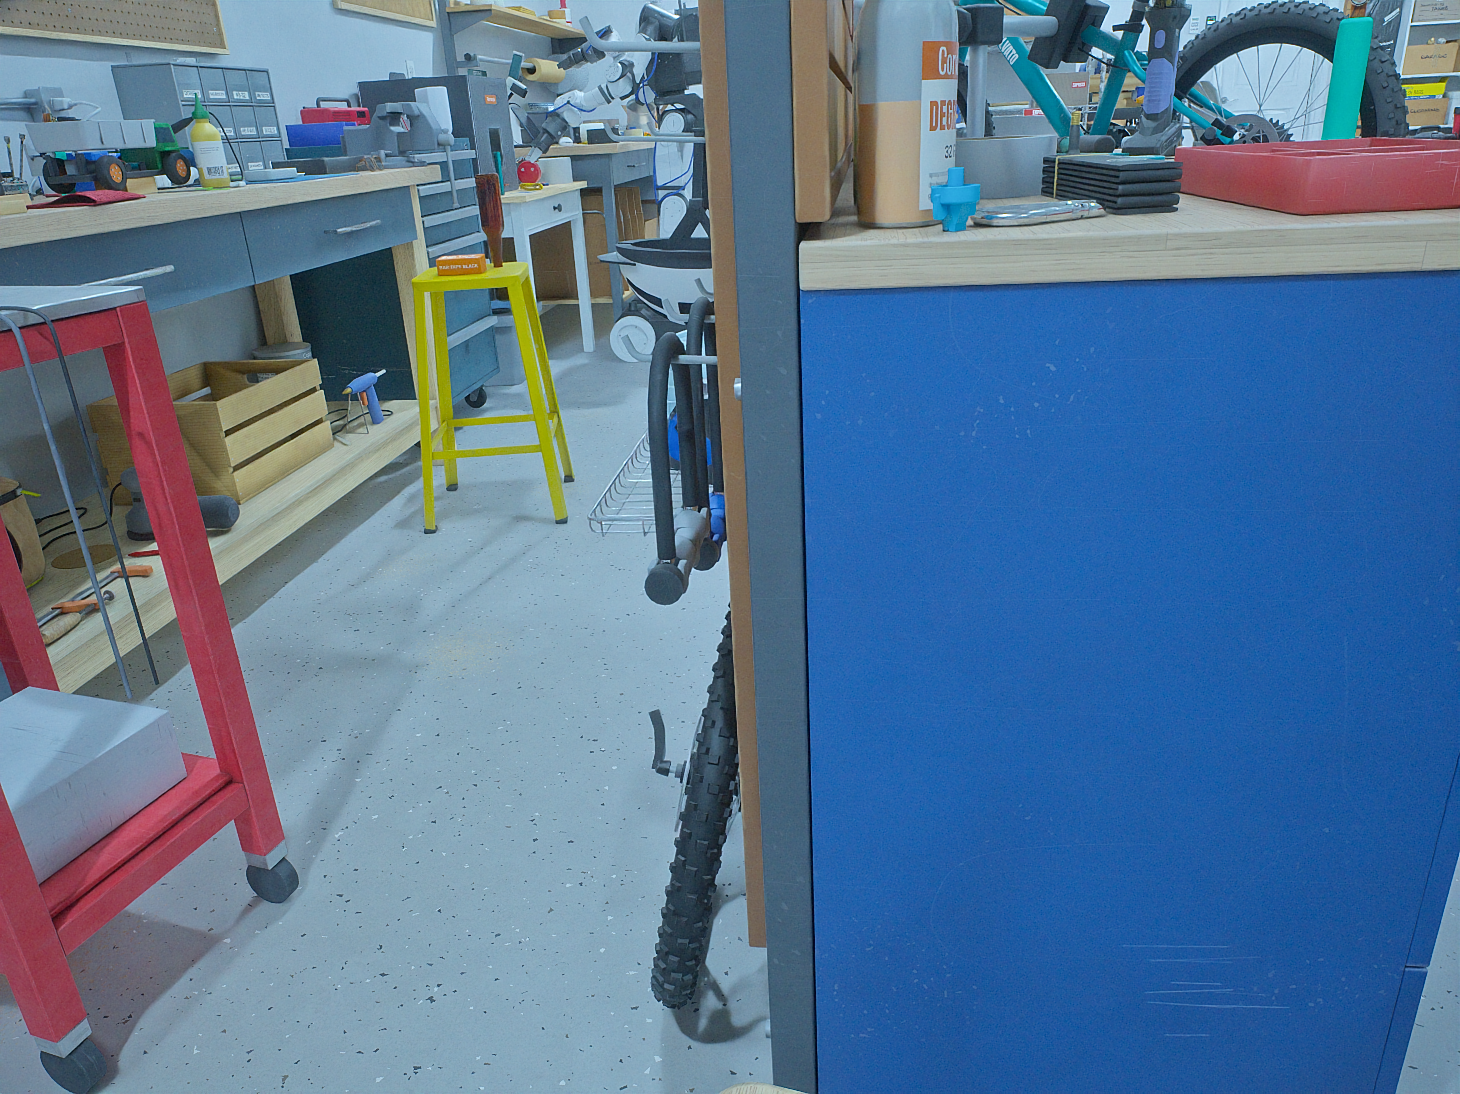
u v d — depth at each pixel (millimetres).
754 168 645
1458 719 721
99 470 2542
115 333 1110
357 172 2736
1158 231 624
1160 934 822
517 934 1348
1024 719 765
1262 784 760
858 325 672
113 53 2587
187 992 1285
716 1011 1215
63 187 1939
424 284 2544
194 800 1289
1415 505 669
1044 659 745
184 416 2286
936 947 857
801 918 865
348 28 3755
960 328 664
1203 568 704
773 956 885
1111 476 688
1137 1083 884
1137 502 692
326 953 1334
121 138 1953
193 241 2016
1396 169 637
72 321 1062
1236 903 802
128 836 1228
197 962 1331
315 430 2668
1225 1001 839
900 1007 886
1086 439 681
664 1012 1217
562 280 4973
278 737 1828
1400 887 778
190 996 1278
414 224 2997
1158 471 682
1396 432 653
